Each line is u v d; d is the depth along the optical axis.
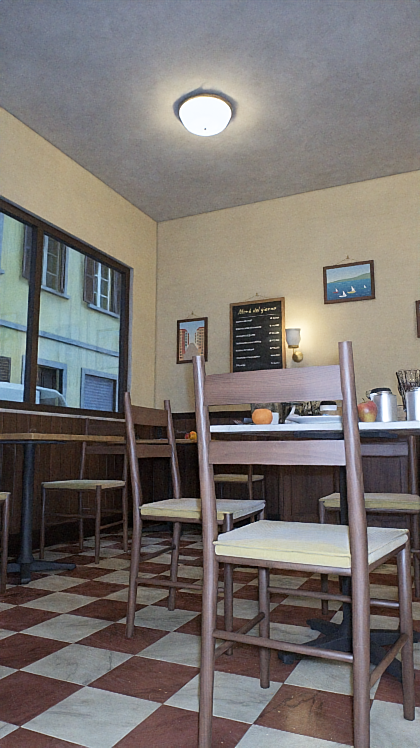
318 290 4.480
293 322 4.539
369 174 4.326
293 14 2.708
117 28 2.800
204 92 3.322
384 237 4.301
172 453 2.269
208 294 4.919
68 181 4.041
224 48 2.948
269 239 4.728
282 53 2.985
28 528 2.854
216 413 4.736
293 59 3.032
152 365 5.024
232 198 4.753
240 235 4.855
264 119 3.600
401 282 4.201
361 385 4.233
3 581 2.437
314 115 3.553
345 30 2.813
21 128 3.609
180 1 2.627
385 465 3.681
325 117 3.575
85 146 3.919
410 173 4.275
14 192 3.520
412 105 3.439
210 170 4.270
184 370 4.926
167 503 2.054
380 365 4.190
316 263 4.517
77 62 3.051
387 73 3.141
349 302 4.357
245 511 1.899
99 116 3.561
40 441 2.944
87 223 4.230
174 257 5.126
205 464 1.202
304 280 4.543
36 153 3.733
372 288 4.273
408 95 3.340
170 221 5.197
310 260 4.543
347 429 1.045
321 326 4.431
